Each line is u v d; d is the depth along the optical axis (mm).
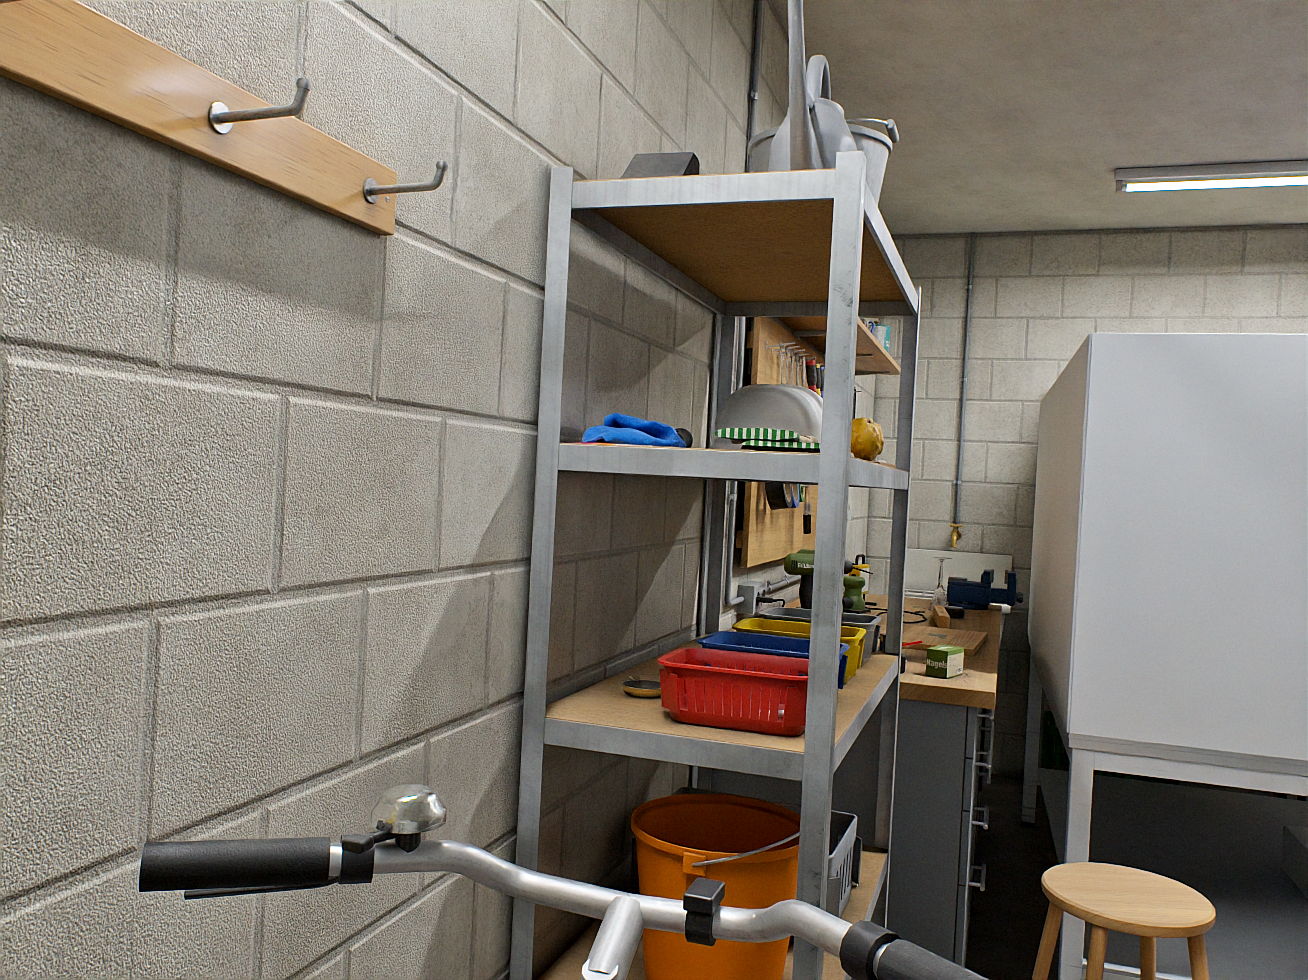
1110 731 2453
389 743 1212
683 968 1528
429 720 1294
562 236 1510
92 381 796
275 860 715
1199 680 2397
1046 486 3648
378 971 1216
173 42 853
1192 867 3185
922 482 5143
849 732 1570
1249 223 4657
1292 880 3113
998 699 5019
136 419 838
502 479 1446
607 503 1829
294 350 1016
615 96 1763
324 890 1108
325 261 1054
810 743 1386
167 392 867
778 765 1403
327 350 1064
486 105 1348
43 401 757
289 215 998
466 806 1397
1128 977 2453
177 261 869
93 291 792
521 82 1437
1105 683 2456
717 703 1491
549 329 1516
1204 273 4741
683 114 2114
